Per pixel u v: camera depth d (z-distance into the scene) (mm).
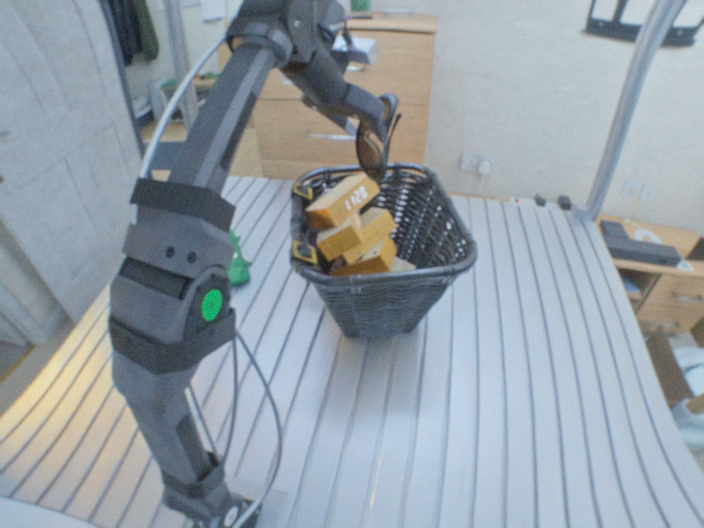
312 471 527
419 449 554
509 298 801
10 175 1106
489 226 1011
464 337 725
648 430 528
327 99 437
